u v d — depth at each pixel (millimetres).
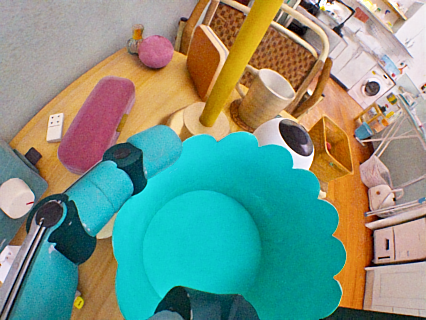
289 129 213
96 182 52
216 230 217
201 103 239
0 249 106
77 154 171
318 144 754
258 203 214
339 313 302
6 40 109
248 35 120
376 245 1039
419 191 1018
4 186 98
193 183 208
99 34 253
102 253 166
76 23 192
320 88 492
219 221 224
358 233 1125
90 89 261
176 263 184
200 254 197
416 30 1350
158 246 188
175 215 211
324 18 1943
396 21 1580
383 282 752
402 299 559
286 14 2543
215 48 246
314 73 500
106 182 54
